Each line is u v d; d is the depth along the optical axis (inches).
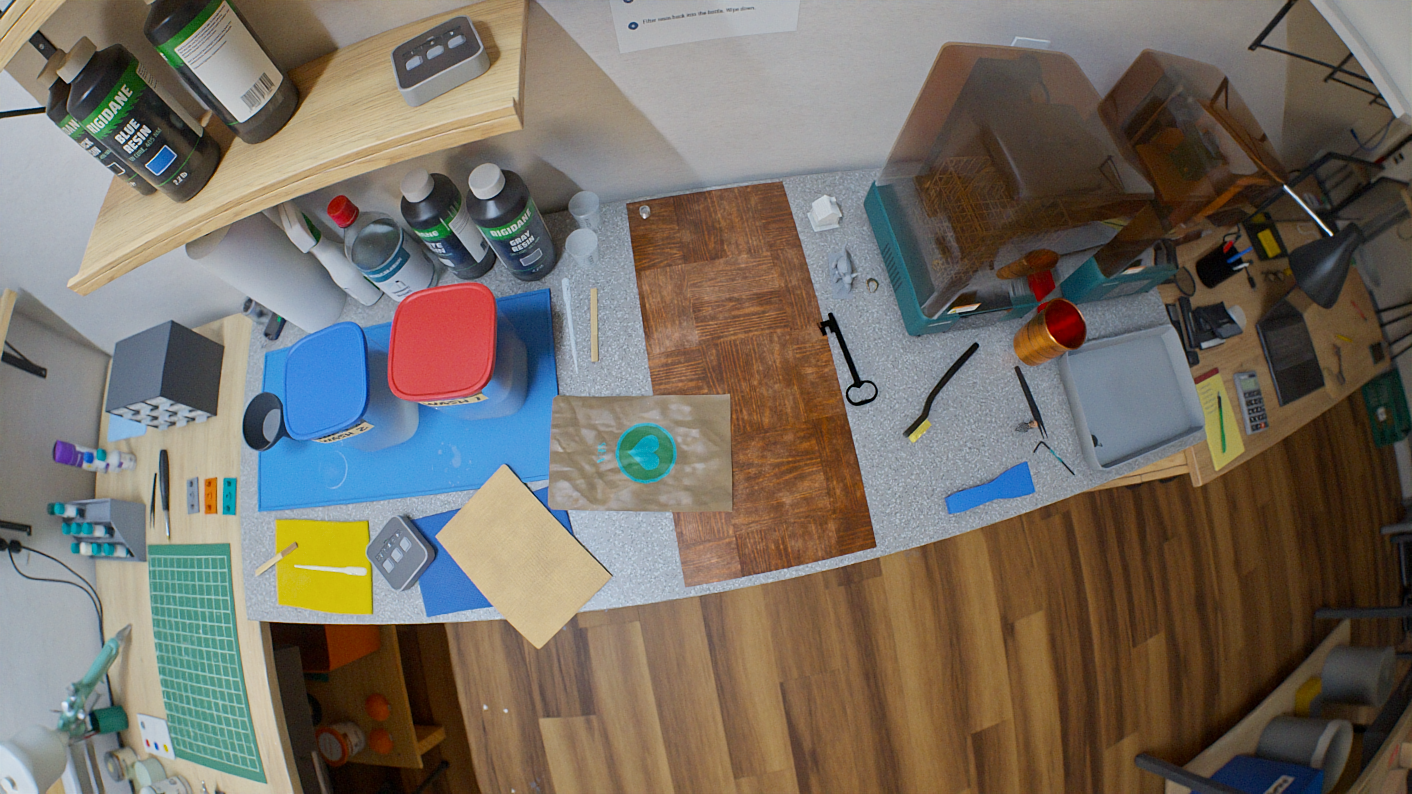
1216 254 32.87
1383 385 54.31
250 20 13.59
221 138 15.60
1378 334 34.11
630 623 54.22
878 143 31.13
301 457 26.50
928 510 25.89
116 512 23.46
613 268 30.28
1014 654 51.88
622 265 30.33
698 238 30.82
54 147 12.29
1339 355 32.71
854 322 29.20
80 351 27.26
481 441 26.99
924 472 26.53
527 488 26.09
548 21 19.10
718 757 49.19
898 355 28.58
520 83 15.57
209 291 29.11
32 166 12.06
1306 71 20.98
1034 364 27.97
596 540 25.56
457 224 25.36
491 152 26.03
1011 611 53.63
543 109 24.04
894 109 28.08
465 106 15.12
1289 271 35.71
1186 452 31.36
